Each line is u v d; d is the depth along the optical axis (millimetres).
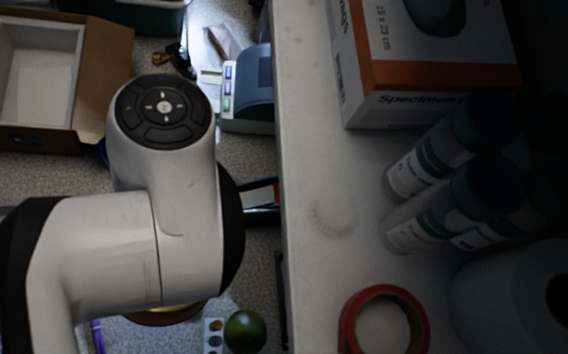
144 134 328
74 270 319
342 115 398
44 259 308
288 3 430
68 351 247
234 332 725
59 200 349
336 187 381
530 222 408
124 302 343
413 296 344
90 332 745
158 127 331
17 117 813
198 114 344
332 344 340
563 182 270
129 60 813
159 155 329
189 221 345
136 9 853
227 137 902
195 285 355
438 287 371
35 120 816
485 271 334
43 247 315
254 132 898
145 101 338
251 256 837
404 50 345
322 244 363
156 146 327
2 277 298
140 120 329
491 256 348
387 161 398
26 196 791
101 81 775
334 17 412
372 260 367
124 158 347
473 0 375
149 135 327
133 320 602
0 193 784
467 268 365
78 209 341
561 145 283
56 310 273
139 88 343
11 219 326
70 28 809
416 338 343
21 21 793
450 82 344
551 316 296
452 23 384
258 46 836
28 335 251
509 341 306
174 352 761
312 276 353
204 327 782
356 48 364
